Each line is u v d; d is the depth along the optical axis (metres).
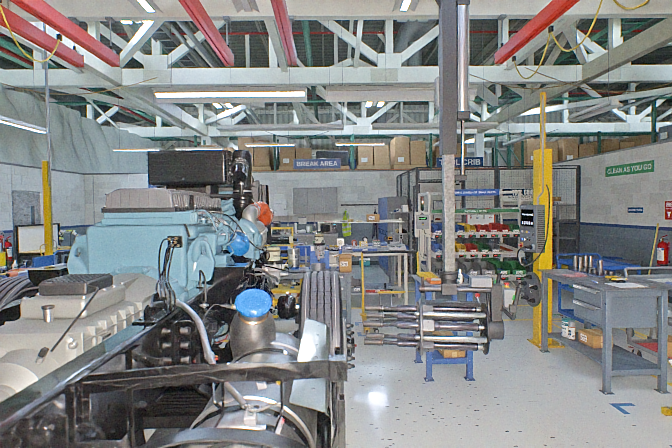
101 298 1.842
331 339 2.613
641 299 3.764
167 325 1.765
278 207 11.981
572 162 9.838
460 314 3.396
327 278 2.928
